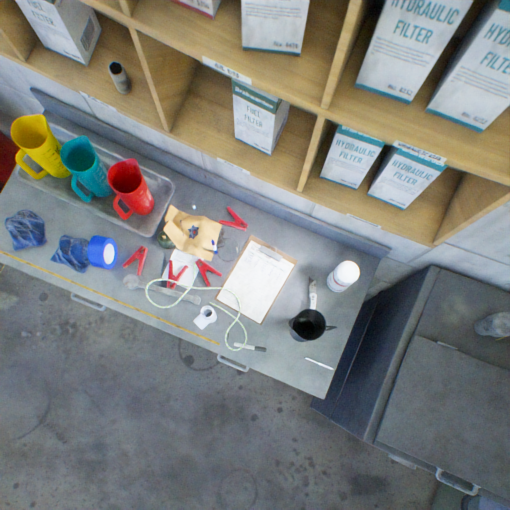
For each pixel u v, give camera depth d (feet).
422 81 1.677
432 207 2.571
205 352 7.009
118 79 2.496
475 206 2.152
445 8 1.402
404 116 1.801
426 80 1.826
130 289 4.147
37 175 4.089
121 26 2.673
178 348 7.005
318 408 5.953
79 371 6.900
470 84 1.609
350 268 3.776
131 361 6.949
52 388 6.848
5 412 6.776
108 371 6.913
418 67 1.627
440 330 3.847
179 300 4.053
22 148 3.752
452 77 1.612
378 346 4.377
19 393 6.824
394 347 3.882
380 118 1.798
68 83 2.609
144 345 6.996
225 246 4.247
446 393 3.639
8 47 2.626
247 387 6.941
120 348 6.976
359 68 1.826
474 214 2.114
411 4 1.424
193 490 6.674
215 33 1.828
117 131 4.104
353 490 6.749
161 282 4.168
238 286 4.173
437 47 1.531
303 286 4.210
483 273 3.838
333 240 4.284
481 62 1.519
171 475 6.697
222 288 4.144
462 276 3.932
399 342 3.828
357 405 4.224
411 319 3.855
